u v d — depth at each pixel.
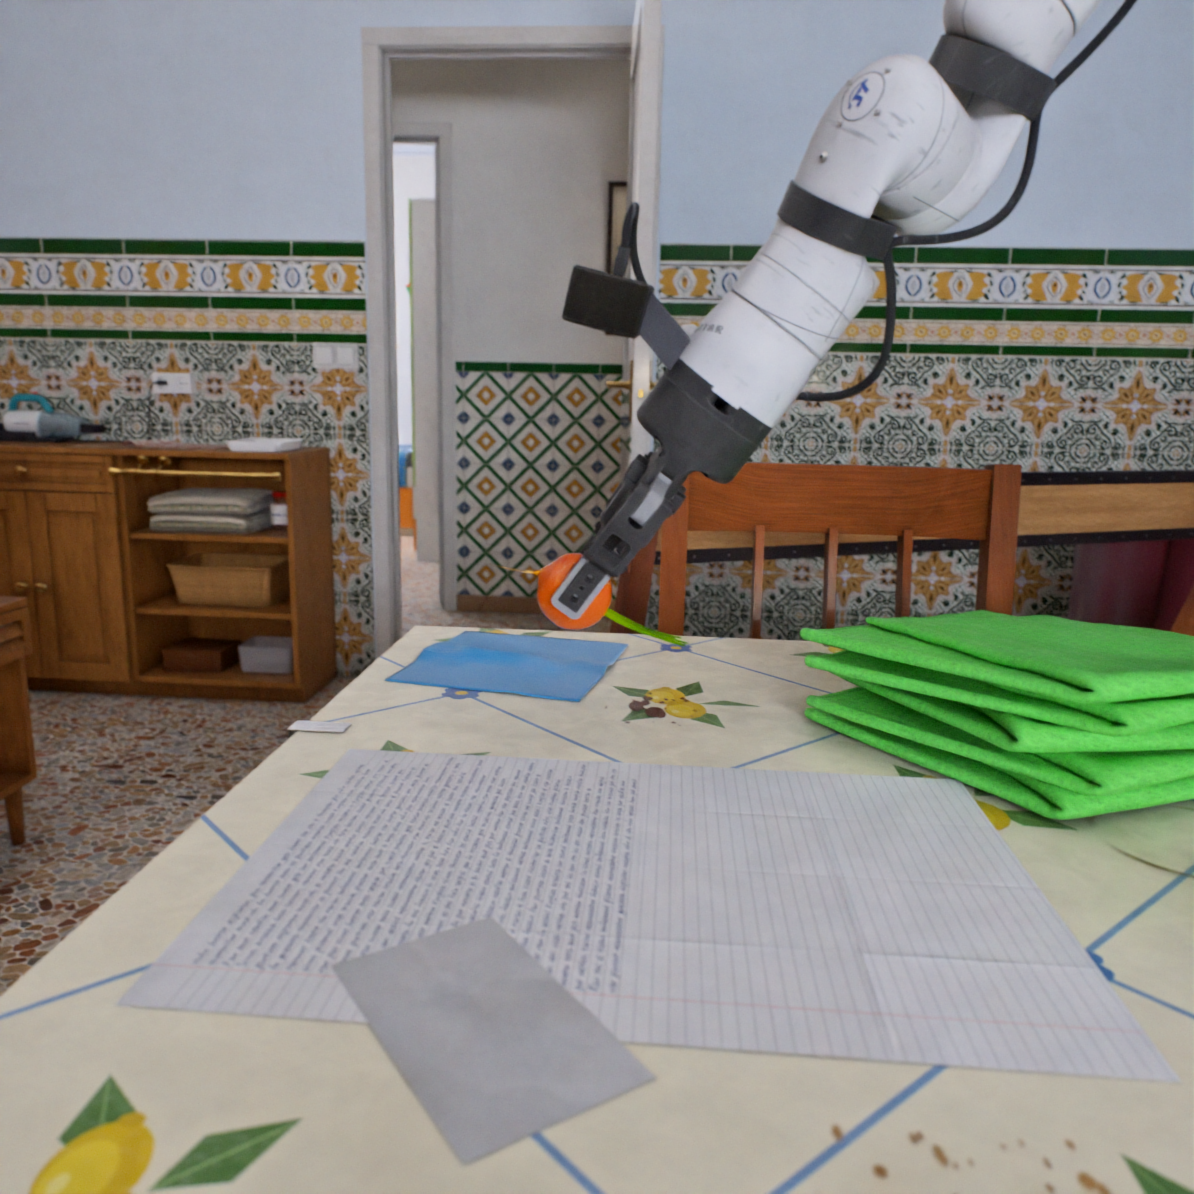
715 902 0.495
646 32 2.230
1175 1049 0.390
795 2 2.927
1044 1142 0.340
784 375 0.576
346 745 0.702
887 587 3.245
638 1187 0.317
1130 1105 0.359
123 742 2.786
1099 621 2.417
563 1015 0.401
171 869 0.517
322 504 3.254
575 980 0.427
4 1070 0.364
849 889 0.511
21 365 3.336
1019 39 0.518
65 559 3.072
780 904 0.494
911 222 0.571
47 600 3.102
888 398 3.124
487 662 0.913
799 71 2.963
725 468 0.600
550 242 4.175
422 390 5.591
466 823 0.578
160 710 3.064
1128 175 2.946
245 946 0.447
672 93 3.005
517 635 1.018
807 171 0.559
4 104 3.175
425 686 0.843
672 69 2.991
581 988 0.421
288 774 0.648
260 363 3.267
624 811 0.600
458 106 4.096
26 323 3.305
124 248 3.228
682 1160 0.329
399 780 0.639
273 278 3.207
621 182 4.086
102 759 2.658
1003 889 0.514
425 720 0.758
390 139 3.143
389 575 3.380
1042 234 2.999
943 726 0.691
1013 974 0.438
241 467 3.337
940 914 0.488
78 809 2.345
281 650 3.458
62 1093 0.353
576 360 4.264
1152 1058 0.384
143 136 3.160
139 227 3.219
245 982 0.420
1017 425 3.108
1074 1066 0.378
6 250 3.261
